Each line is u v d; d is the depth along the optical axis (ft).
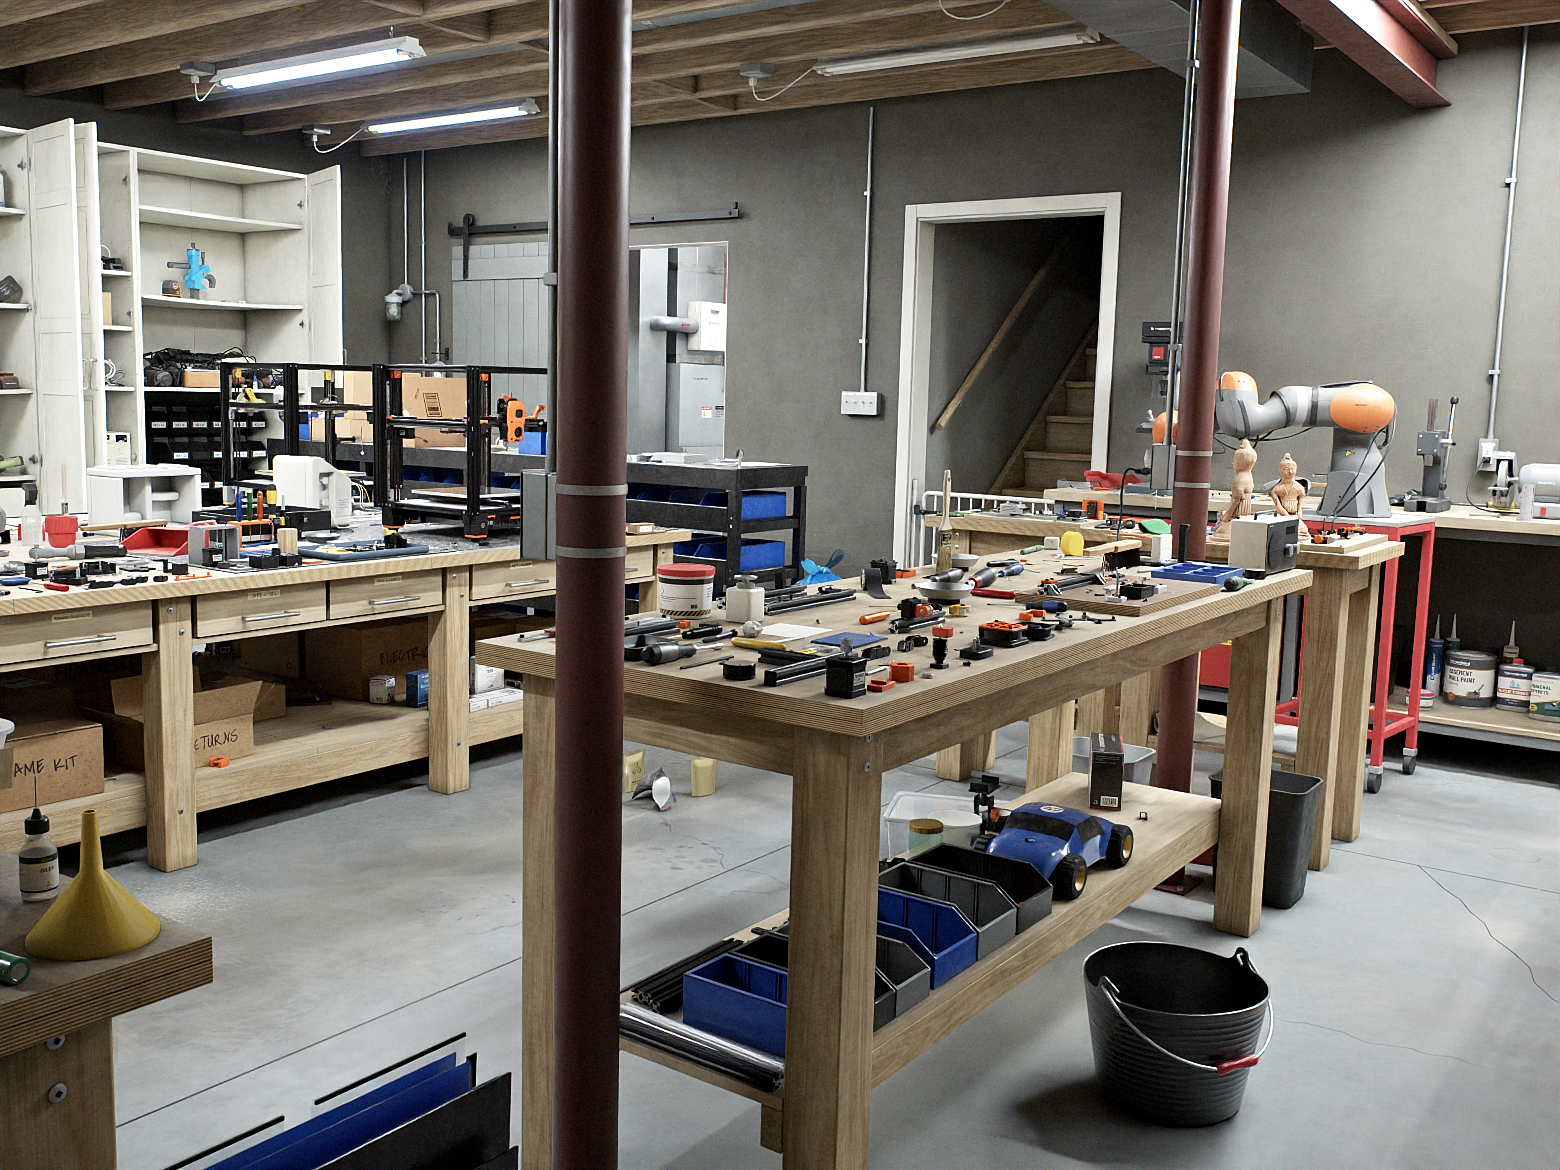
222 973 10.087
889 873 8.788
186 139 25.565
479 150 27.598
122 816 12.022
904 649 7.229
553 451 6.180
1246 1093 8.722
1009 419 25.388
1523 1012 9.996
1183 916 11.686
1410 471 18.330
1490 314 17.636
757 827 13.768
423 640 16.181
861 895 6.318
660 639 7.040
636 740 6.871
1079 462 25.156
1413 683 16.256
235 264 26.496
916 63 19.086
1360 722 13.617
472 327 27.894
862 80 21.729
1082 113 20.466
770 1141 6.560
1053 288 26.332
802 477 19.664
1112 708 14.673
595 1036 6.265
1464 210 17.703
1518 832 14.244
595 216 5.813
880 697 6.101
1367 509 15.739
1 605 10.610
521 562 15.122
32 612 10.803
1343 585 12.594
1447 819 14.630
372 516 17.714
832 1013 6.290
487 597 14.776
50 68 22.687
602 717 6.093
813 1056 6.372
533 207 26.898
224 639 12.356
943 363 23.284
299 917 11.171
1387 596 15.285
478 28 18.685
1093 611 8.716
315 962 10.319
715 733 6.581
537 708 7.201
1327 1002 10.079
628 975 10.232
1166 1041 8.137
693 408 29.835
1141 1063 8.246
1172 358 12.033
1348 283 18.569
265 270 26.279
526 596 15.258
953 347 23.502
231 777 12.839
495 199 27.462
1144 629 8.345
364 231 28.848
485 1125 5.551
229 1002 9.623
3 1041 3.091
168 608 11.862
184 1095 8.366
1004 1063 9.032
